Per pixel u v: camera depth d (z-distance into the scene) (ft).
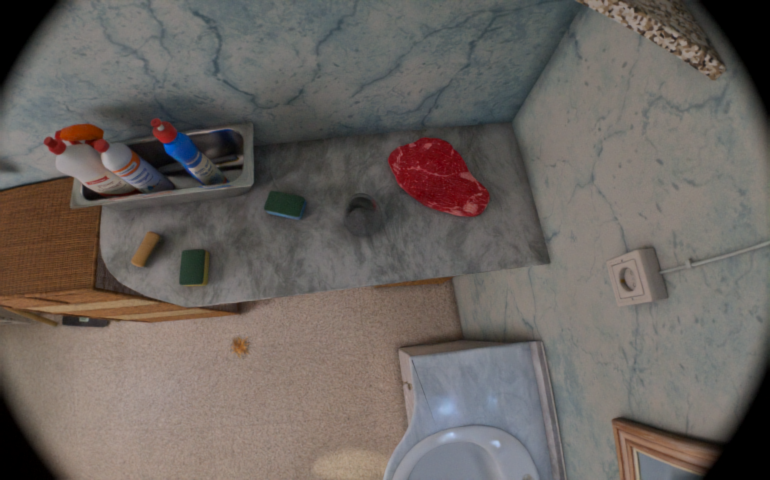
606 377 2.119
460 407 2.975
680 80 1.327
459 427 2.909
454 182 2.851
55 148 1.995
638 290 1.654
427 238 2.773
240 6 1.682
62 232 2.804
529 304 3.187
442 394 3.006
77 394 5.497
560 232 2.529
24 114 2.078
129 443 5.298
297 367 5.712
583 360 2.378
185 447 5.314
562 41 2.128
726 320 1.248
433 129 3.057
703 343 1.373
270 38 1.921
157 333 5.837
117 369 5.646
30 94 1.918
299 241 2.761
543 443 2.882
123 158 2.234
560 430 2.764
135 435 5.341
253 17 1.762
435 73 2.378
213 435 5.382
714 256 1.297
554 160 2.482
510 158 2.981
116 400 5.496
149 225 2.793
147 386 5.580
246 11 1.718
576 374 2.481
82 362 5.661
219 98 2.356
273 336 5.850
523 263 2.720
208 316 5.738
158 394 5.547
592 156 2.047
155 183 2.613
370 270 2.697
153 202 2.702
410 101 2.658
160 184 2.668
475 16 1.919
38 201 2.886
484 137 3.038
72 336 5.786
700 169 1.316
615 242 1.940
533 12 1.907
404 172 2.877
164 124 2.037
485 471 3.126
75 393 5.500
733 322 1.212
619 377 1.988
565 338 2.606
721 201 1.234
